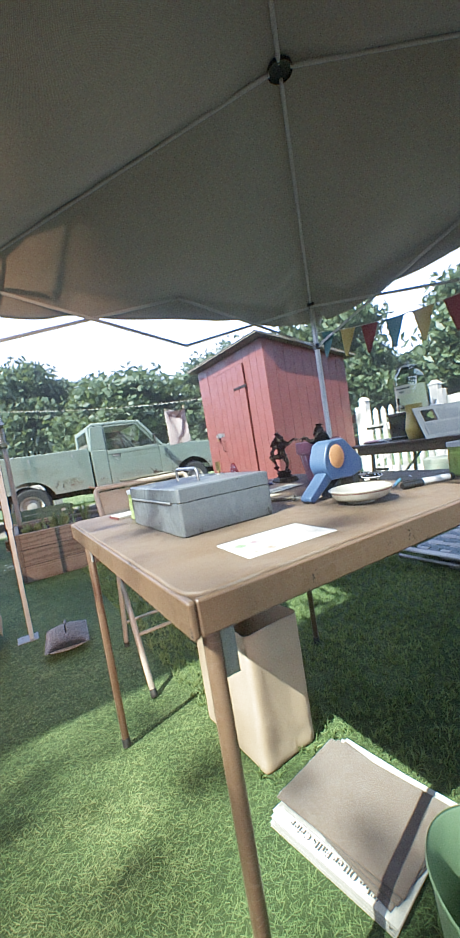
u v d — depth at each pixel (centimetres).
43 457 699.0
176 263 212.3
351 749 97.3
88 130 123.6
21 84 102.9
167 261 209.0
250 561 47.1
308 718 104.9
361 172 180.3
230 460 569.0
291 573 44.7
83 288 222.3
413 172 175.4
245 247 219.5
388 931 63.7
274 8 121.1
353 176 184.0
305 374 496.4
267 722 97.0
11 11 84.5
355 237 223.0
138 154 161.0
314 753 101.8
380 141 164.8
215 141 163.5
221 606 39.8
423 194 186.8
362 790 85.4
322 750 97.9
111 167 156.3
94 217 180.3
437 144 162.5
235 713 106.0
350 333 286.7
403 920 63.1
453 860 54.0
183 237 197.5
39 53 95.4
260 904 44.2
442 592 181.1
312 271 274.9
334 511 68.8
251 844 43.8
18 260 190.4
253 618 122.7
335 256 247.1
